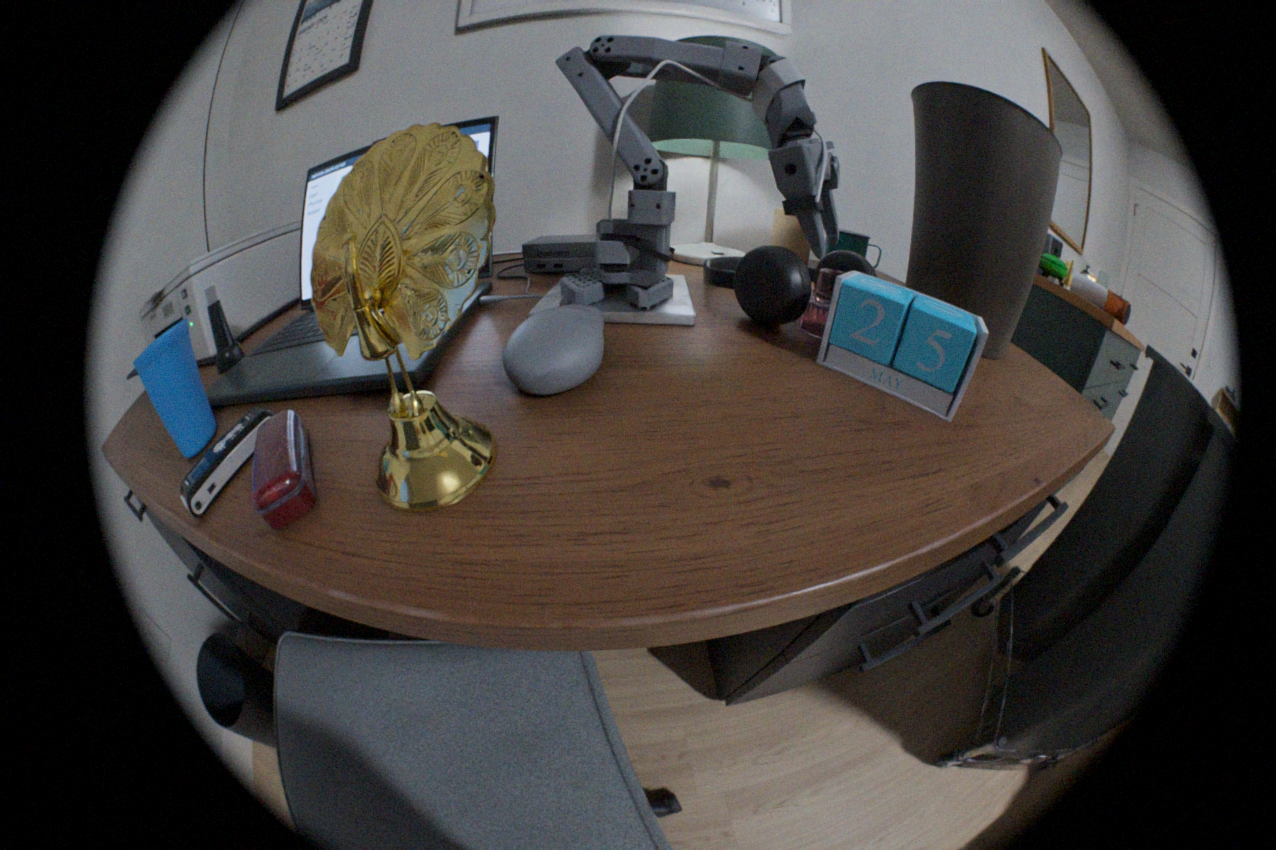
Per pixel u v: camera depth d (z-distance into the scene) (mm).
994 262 248
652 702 555
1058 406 222
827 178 224
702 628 106
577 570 111
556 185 572
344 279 85
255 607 209
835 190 634
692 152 565
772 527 130
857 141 572
